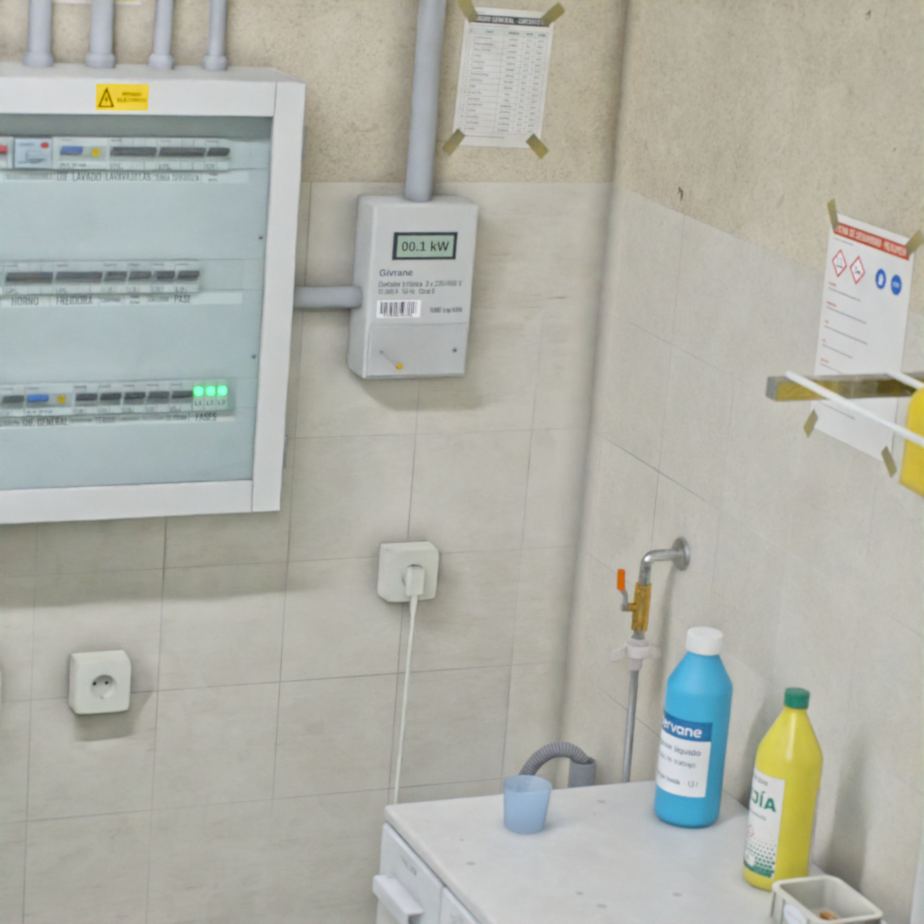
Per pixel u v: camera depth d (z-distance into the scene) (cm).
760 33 377.8
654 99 408.1
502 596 436.2
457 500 428.0
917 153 342.2
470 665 437.5
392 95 404.3
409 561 422.7
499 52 408.9
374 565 425.6
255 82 380.1
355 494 420.8
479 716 440.9
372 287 403.7
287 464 414.8
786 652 377.6
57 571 405.3
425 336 408.8
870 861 359.1
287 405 412.0
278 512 416.6
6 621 404.4
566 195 420.2
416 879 362.8
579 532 438.0
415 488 424.5
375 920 444.3
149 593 412.1
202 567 414.3
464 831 366.7
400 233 402.8
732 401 389.2
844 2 357.0
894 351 348.8
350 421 416.9
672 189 403.8
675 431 405.8
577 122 417.3
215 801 426.6
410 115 406.3
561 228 421.5
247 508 398.2
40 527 402.2
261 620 420.7
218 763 424.9
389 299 405.3
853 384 301.3
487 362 423.1
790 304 373.0
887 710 353.8
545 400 429.0
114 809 420.2
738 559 389.3
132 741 418.0
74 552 405.4
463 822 369.6
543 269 422.3
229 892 432.2
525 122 413.9
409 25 402.2
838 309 361.2
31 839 416.2
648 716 417.7
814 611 370.1
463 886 349.7
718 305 392.0
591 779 428.7
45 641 407.7
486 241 417.1
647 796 383.4
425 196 405.1
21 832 415.2
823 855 370.4
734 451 389.2
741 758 390.8
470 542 431.1
